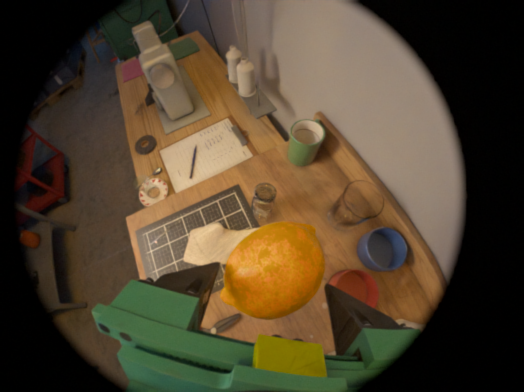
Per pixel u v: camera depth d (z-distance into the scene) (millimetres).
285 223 166
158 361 71
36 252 1182
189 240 468
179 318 92
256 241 156
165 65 569
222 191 517
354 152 444
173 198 528
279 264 140
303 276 138
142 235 494
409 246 376
